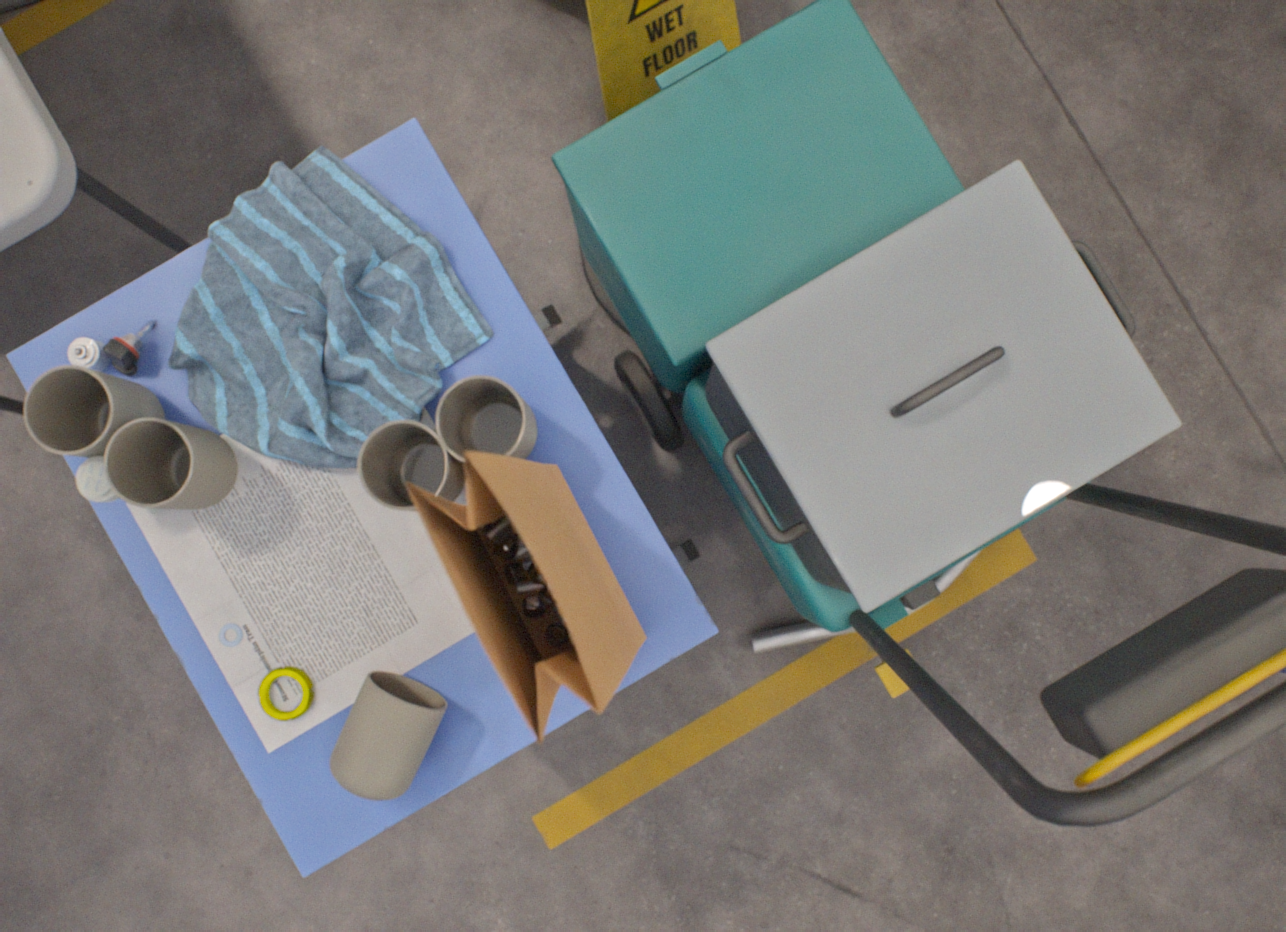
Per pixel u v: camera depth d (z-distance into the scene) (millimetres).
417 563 918
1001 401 968
